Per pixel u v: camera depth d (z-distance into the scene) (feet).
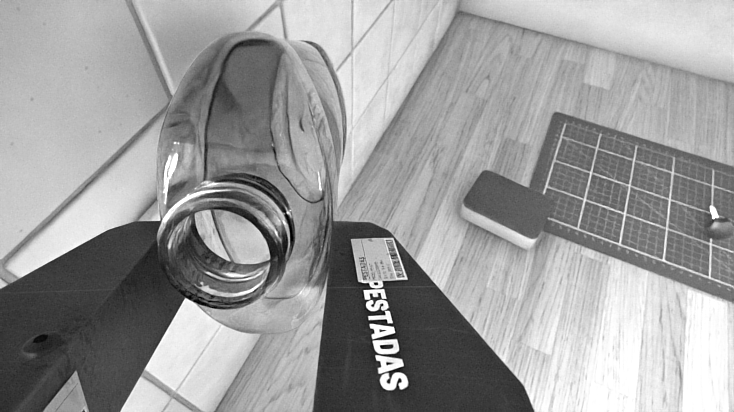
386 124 2.079
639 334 1.588
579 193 1.930
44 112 0.539
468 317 1.606
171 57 0.694
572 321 1.608
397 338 0.271
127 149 0.686
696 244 1.799
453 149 2.067
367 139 1.880
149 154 0.726
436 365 0.252
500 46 2.522
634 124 2.192
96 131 0.617
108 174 0.664
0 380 0.240
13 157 0.525
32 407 0.234
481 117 2.193
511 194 1.787
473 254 1.754
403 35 1.807
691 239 1.812
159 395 1.043
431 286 0.320
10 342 0.266
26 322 0.281
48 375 0.245
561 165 2.018
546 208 1.746
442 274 1.700
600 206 1.893
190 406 1.243
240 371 1.478
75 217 0.637
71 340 0.267
